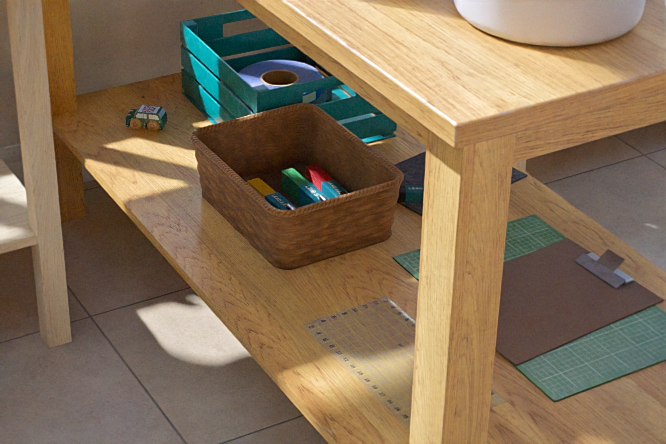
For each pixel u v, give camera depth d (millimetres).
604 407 2150
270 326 2311
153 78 3072
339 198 2415
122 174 2719
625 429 2107
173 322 2748
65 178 3001
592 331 2306
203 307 2792
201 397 2556
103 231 3022
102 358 2648
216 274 2436
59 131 2866
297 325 2315
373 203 2465
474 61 1630
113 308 2784
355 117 2926
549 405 2152
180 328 2732
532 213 2625
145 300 2809
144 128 2878
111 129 2872
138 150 2800
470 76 1597
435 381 1758
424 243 1698
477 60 1632
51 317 2640
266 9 1967
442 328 1711
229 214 2557
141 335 2711
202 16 3173
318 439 2464
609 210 3133
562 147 1688
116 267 2906
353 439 2078
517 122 1540
